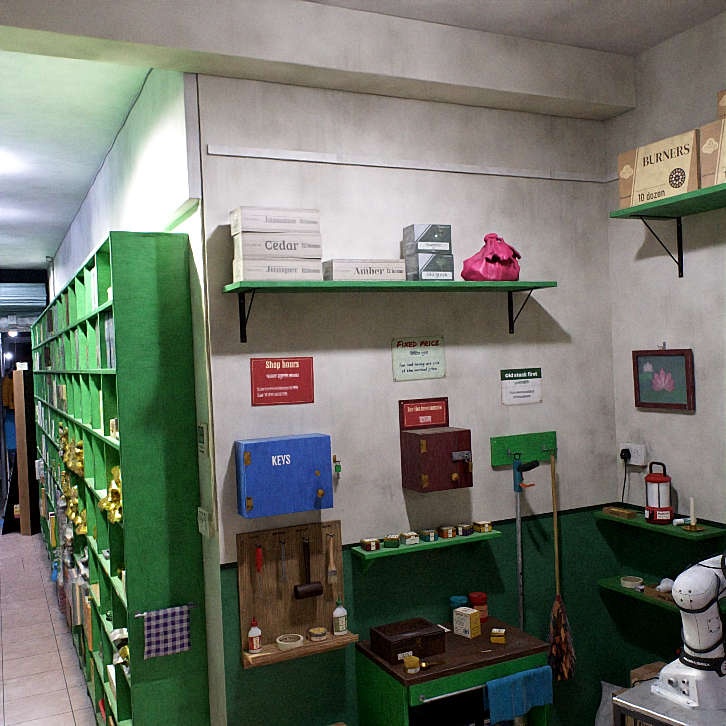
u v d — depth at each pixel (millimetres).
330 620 2874
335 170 2911
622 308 3420
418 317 3059
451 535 3003
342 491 2913
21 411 8790
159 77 3029
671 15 2900
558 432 3352
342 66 2707
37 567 7371
